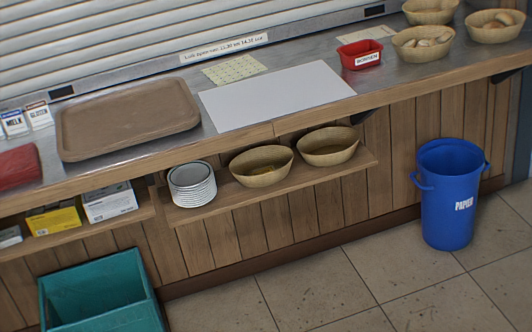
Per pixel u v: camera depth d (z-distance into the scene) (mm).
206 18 2247
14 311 2365
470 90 2513
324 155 2190
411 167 2629
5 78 2116
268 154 2293
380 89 1988
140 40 2209
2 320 2370
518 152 2802
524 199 2807
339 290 2513
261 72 2196
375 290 2486
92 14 2107
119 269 2382
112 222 2028
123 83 2279
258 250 2599
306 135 2310
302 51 2295
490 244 2603
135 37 2198
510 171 2866
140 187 2171
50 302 2329
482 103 2572
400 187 2670
